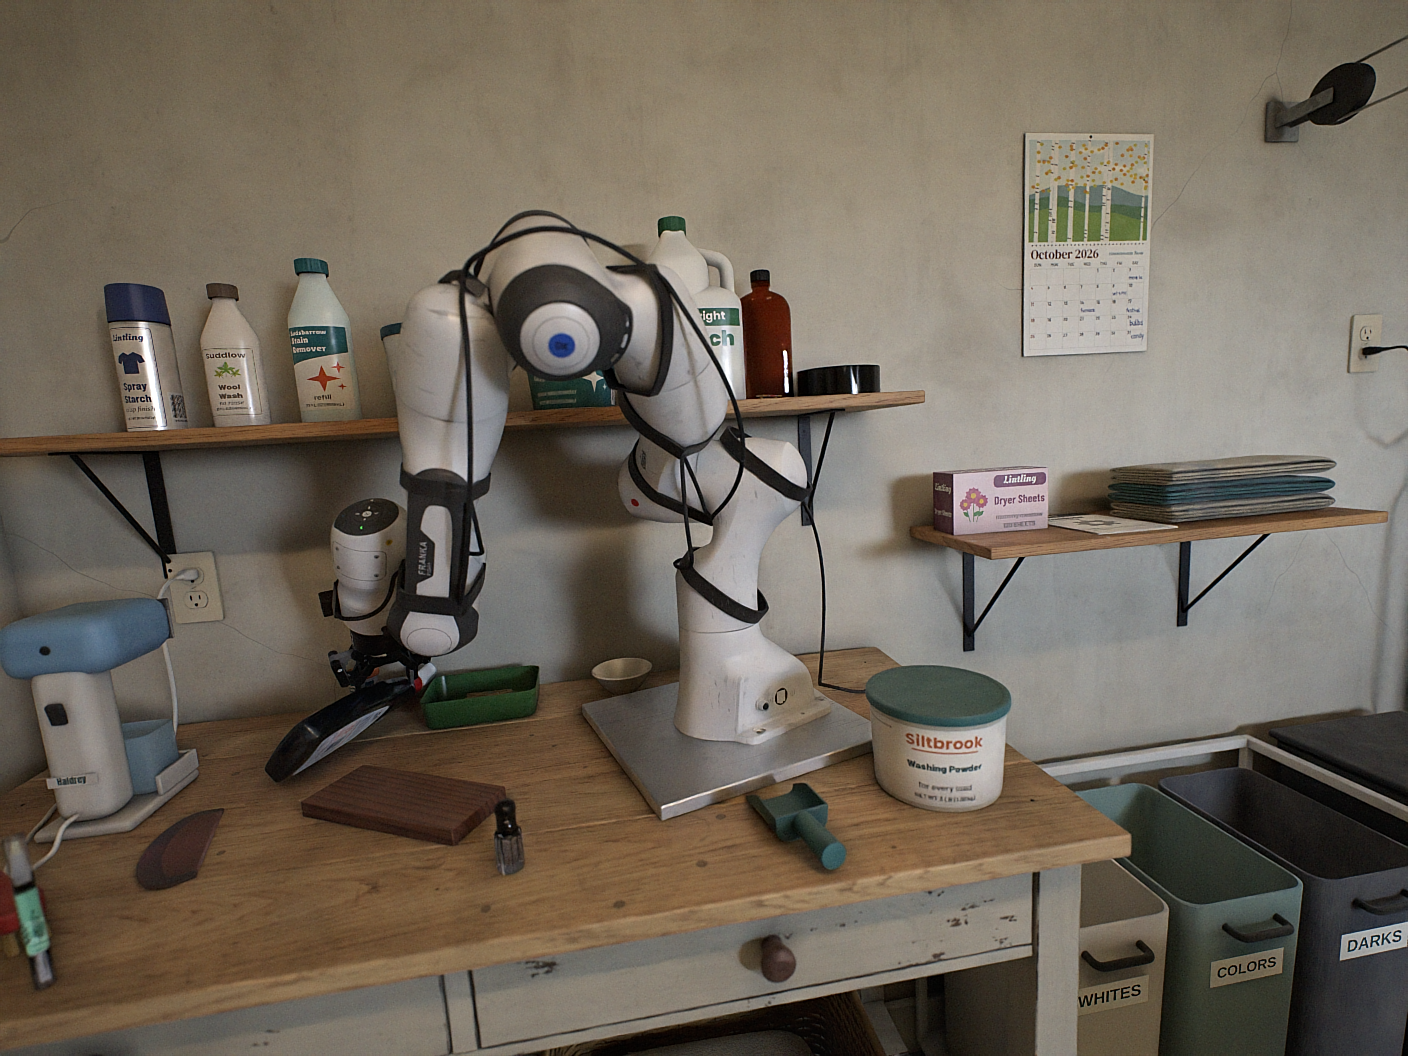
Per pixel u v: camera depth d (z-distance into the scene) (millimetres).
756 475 781
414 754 886
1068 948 668
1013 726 1305
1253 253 1252
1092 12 1142
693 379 679
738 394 973
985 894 648
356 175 996
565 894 589
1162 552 1307
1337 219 1271
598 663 1155
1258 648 1374
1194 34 1176
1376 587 1401
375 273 1018
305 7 957
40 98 922
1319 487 1099
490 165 1023
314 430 832
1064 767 1279
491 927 554
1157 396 1259
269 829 724
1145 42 1164
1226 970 988
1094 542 985
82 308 962
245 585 1047
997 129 1142
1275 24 1198
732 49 1057
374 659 902
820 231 1117
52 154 932
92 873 663
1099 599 1298
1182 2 1165
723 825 679
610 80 1034
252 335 904
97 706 726
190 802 794
